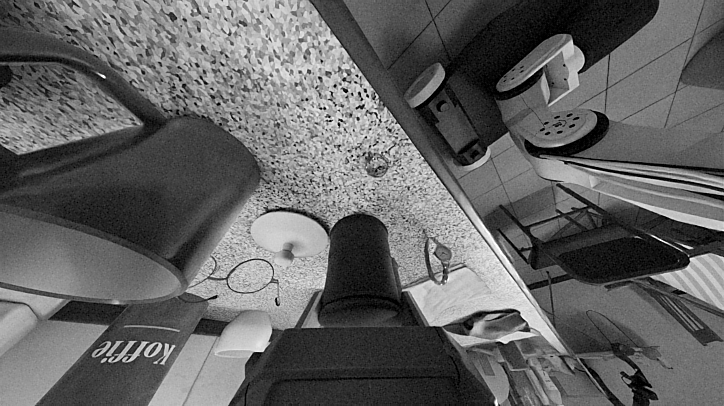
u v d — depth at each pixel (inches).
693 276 54.61
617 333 79.34
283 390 2.66
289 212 6.99
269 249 8.12
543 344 34.91
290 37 3.84
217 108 4.66
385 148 5.67
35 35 2.59
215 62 4.05
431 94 28.71
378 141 5.50
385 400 2.54
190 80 4.25
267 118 4.88
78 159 2.62
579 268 39.71
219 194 4.00
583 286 92.60
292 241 7.57
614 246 39.51
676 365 68.12
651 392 59.89
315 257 9.77
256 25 3.70
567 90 24.83
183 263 3.12
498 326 19.75
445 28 29.28
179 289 3.44
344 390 2.66
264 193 6.61
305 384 2.74
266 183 6.31
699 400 62.79
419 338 3.48
